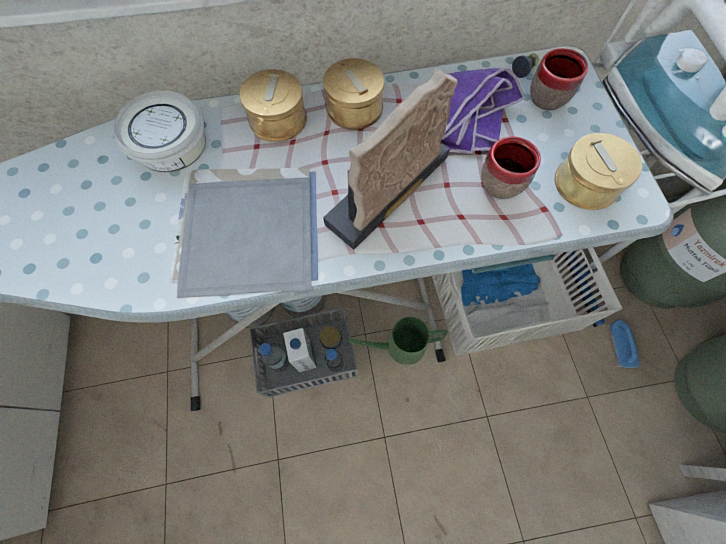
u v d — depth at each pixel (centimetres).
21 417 110.6
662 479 122.4
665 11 59.5
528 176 51.6
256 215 56.0
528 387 132.4
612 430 127.5
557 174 58.2
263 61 68.9
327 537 116.8
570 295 140.8
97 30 59.9
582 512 119.1
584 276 140.8
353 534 117.0
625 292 144.9
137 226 55.9
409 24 67.7
